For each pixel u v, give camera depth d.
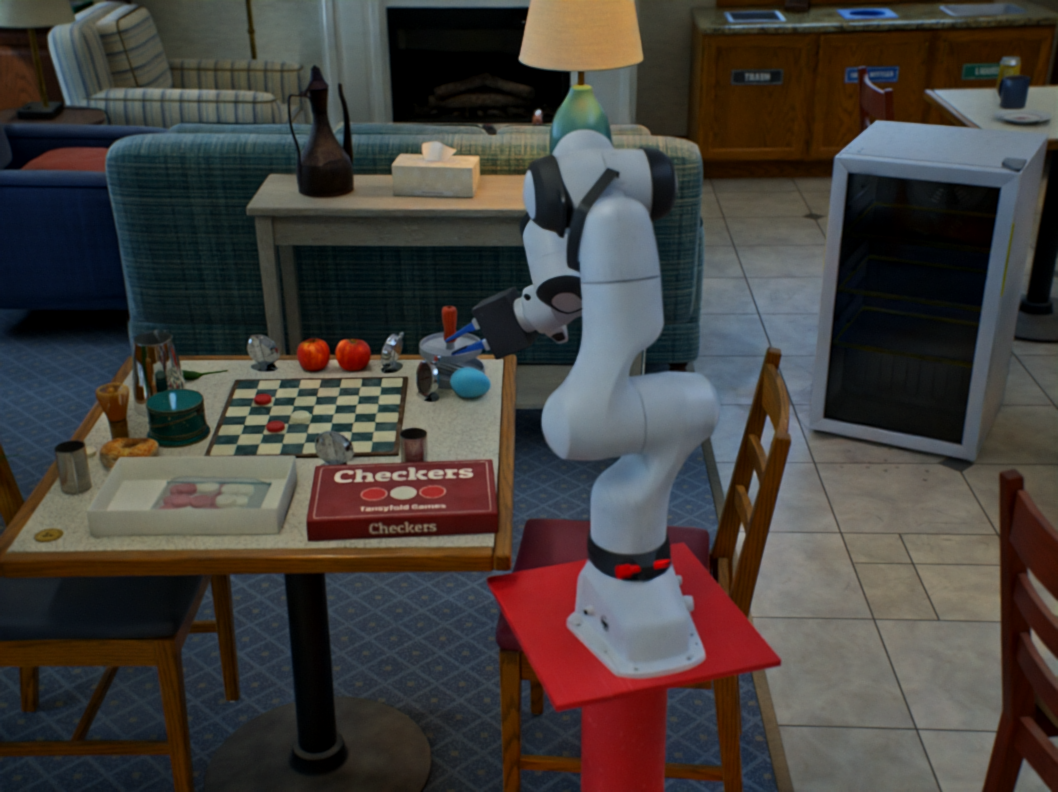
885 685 3.029
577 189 1.872
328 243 3.740
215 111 5.727
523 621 2.033
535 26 3.545
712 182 6.680
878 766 2.790
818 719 2.921
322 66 7.015
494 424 2.520
